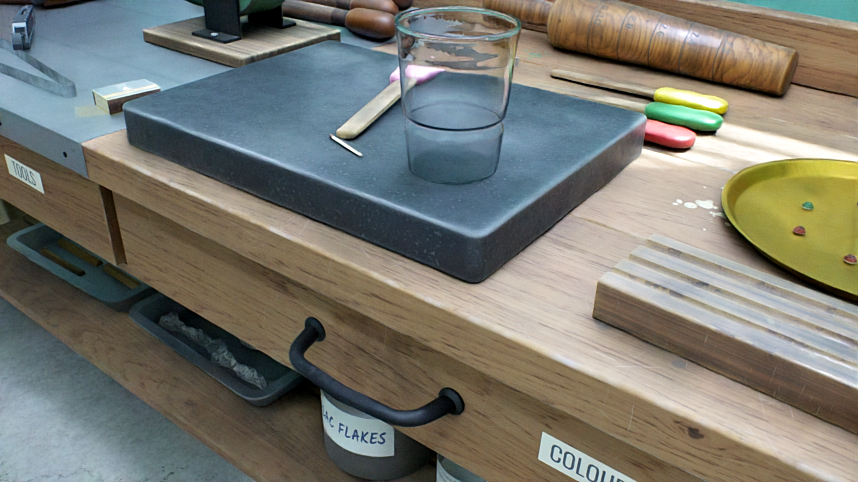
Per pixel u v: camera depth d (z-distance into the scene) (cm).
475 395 49.0
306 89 65.3
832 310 39.5
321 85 66.3
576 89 77.4
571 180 51.9
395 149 54.2
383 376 54.4
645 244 50.0
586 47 85.8
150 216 66.4
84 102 71.4
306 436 92.2
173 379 100.8
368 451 83.9
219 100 62.5
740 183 56.6
